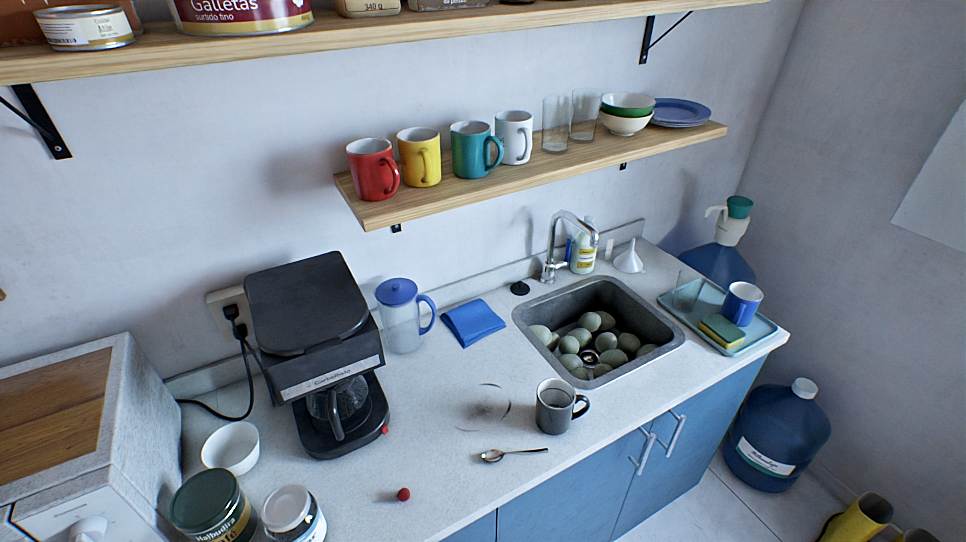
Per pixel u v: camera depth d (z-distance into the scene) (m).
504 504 0.936
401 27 0.655
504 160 0.968
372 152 0.863
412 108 0.955
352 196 0.865
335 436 0.868
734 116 1.504
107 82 0.698
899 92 1.241
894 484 1.555
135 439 0.739
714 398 1.243
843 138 1.389
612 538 1.505
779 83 1.504
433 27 0.677
